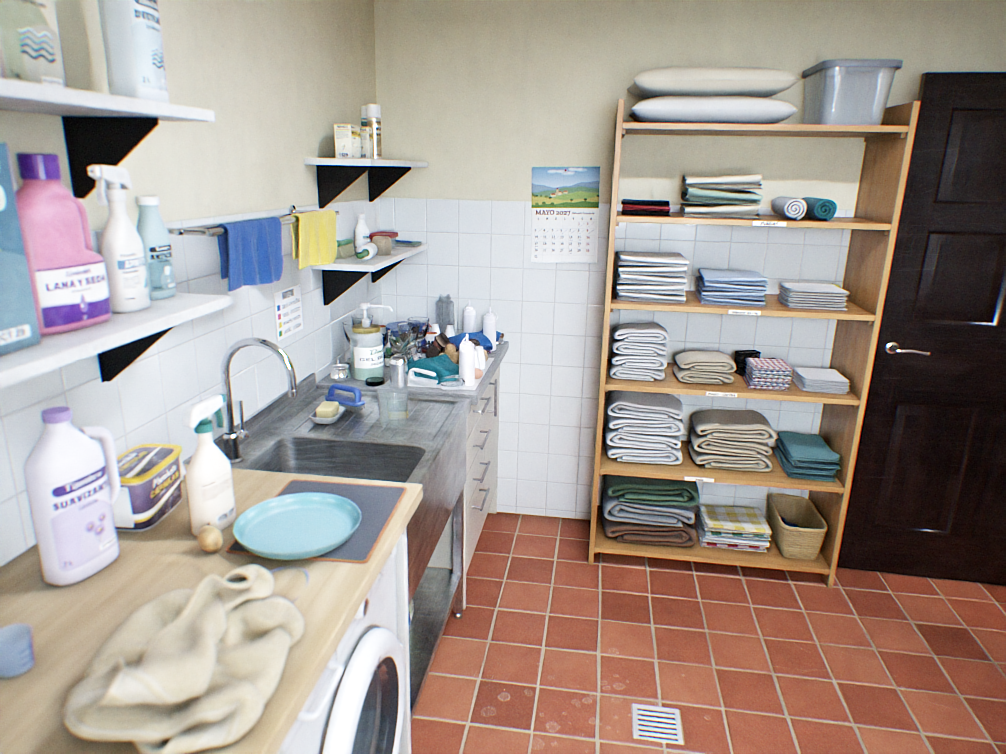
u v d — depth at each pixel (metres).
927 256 2.727
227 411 1.902
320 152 2.543
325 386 2.607
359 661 1.339
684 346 3.212
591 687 2.389
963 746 2.174
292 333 2.390
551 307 3.251
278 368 2.313
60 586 1.199
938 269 2.726
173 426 1.751
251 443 2.075
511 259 3.216
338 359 2.679
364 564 1.283
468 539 2.771
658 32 2.863
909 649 2.614
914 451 2.937
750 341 3.159
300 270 2.432
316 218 2.131
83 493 1.191
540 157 3.072
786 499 3.288
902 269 2.747
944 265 2.718
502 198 3.144
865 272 2.775
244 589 1.108
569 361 3.311
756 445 2.961
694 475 2.948
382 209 3.240
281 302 2.293
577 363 3.308
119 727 0.869
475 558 3.164
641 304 2.775
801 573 3.098
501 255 3.217
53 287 1.136
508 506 3.576
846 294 2.731
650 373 2.940
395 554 1.646
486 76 3.011
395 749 1.578
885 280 2.607
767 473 2.982
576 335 3.273
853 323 2.871
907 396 2.878
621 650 2.578
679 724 2.237
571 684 2.401
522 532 3.398
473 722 2.230
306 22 2.362
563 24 2.907
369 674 1.338
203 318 1.854
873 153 2.768
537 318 3.276
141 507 1.366
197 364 1.842
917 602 2.905
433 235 3.238
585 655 2.546
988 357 2.779
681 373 2.931
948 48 2.729
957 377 2.821
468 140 3.098
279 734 0.912
